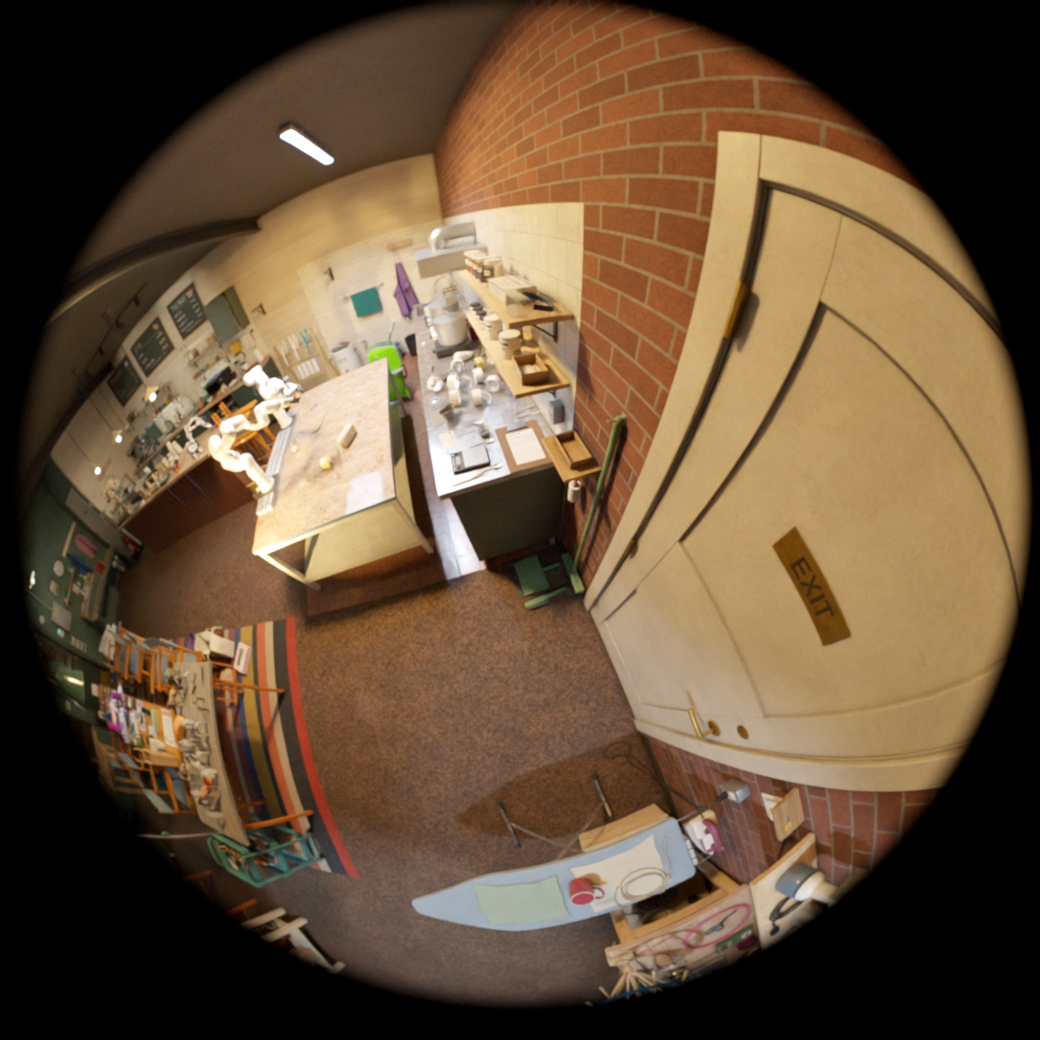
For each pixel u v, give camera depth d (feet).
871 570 0.649
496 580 6.461
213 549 7.166
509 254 3.652
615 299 1.955
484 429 4.897
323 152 2.341
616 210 1.365
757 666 1.496
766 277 0.760
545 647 5.556
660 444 2.084
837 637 0.825
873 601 0.623
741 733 1.573
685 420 1.718
